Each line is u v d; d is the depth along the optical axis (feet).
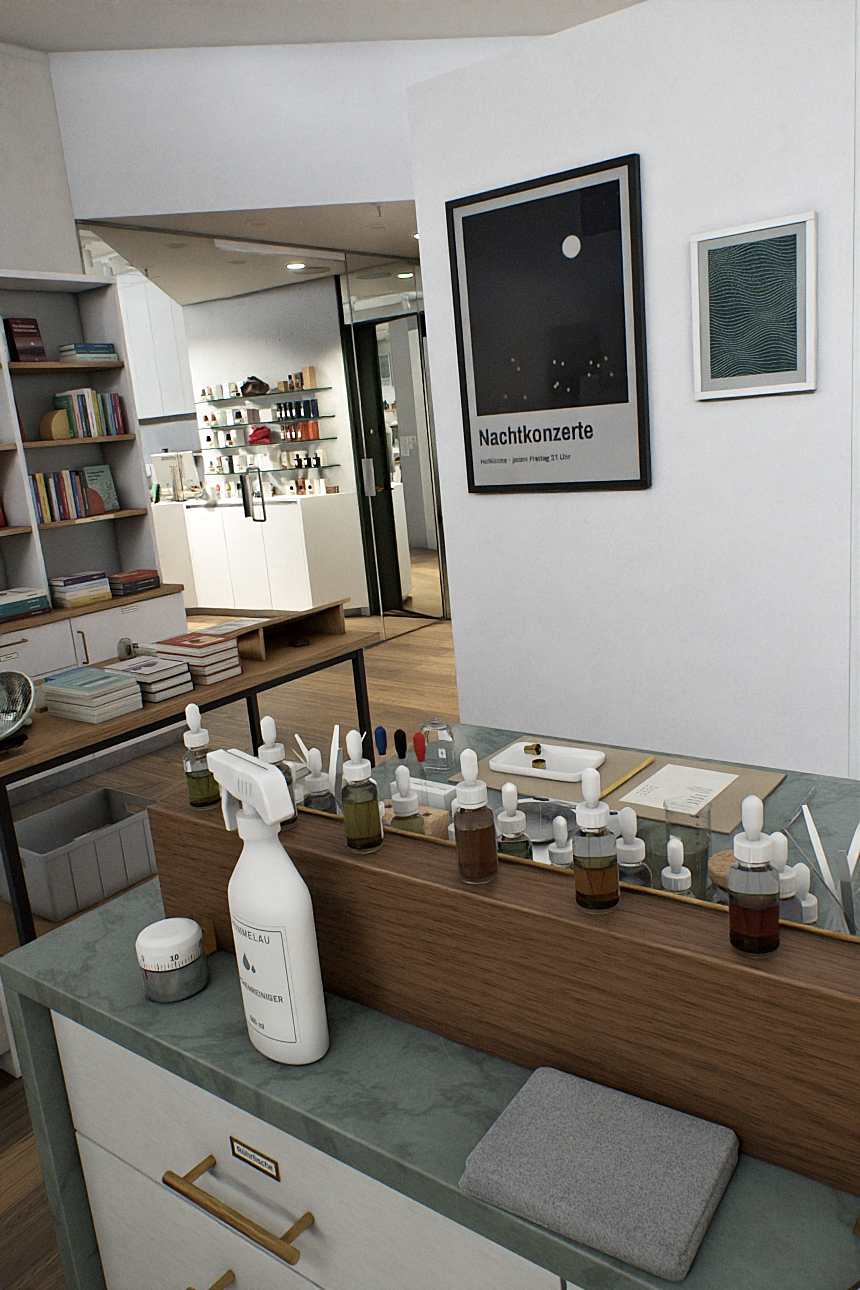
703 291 8.023
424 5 14.041
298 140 15.303
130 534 15.708
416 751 3.777
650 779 4.398
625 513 8.998
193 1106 2.997
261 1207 2.897
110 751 14.519
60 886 8.488
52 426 14.096
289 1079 2.608
